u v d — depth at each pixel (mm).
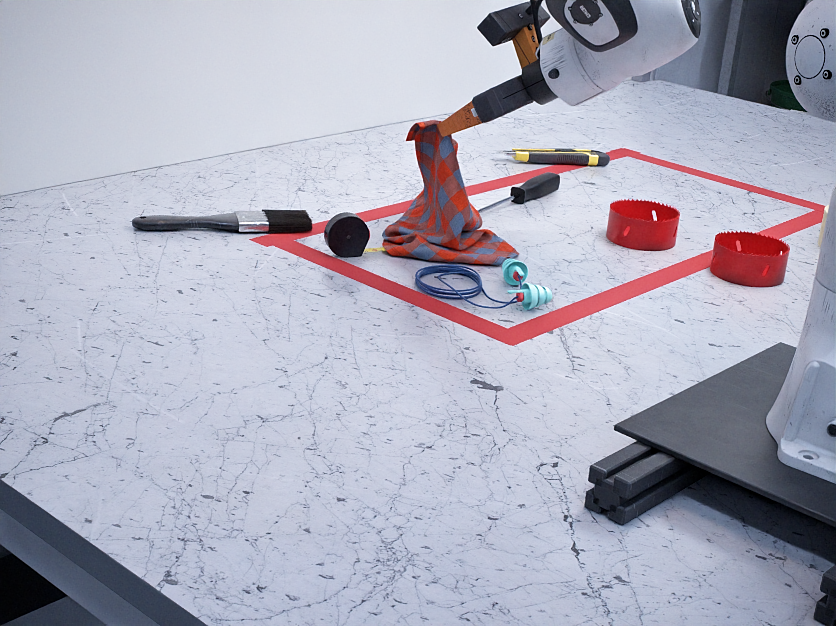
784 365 1289
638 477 1068
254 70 1985
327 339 1379
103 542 994
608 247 1727
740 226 1857
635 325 1481
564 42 1497
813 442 1103
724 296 1590
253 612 927
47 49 1714
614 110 2471
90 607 1036
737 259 1622
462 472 1137
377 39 2158
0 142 1706
